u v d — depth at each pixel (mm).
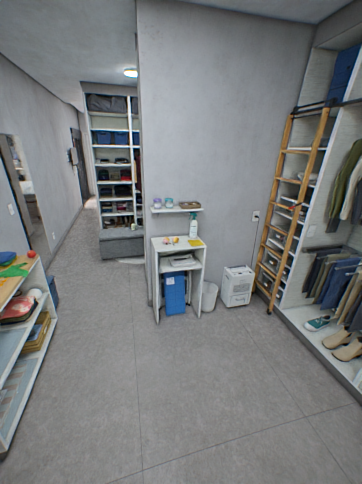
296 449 1394
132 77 3135
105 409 1561
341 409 1613
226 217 2319
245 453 1364
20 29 1979
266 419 1531
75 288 2856
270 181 2265
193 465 1308
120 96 3665
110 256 3555
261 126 1996
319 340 2034
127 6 1578
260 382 1767
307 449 1398
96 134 3792
